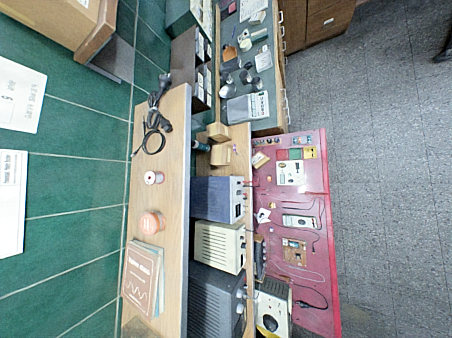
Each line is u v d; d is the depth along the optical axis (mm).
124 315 430
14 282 280
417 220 1087
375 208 1207
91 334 376
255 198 925
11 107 287
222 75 985
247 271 598
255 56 913
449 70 1072
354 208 1273
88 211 383
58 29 307
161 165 402
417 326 1045
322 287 715
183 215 346
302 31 1369
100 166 412
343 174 1332
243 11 1008
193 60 581
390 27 1256
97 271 394
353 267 1244
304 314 743
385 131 1216
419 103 1133
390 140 1196
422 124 1116
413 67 1166
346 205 1303
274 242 845
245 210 625
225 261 539
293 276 782
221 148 644
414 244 1085
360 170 1275
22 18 286
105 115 429
